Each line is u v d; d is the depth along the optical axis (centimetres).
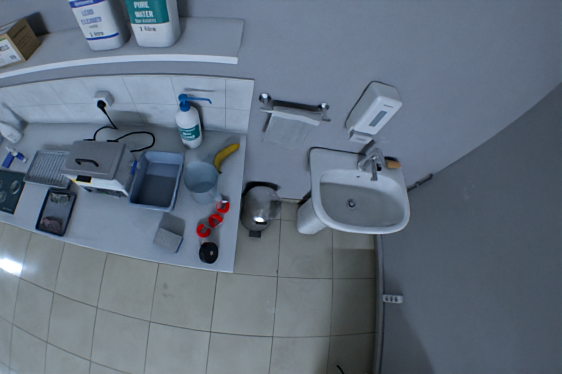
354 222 100.7
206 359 126.9
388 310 128.1
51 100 81.2
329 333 135.7
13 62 43.1
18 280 135.5
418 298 103.4
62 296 136.0
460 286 75.6
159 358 124.9
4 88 70.5
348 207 104.3
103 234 76.0
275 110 72.4
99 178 64.7
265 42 56.1
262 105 81.3
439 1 31.7
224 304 144.0
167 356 126.0
